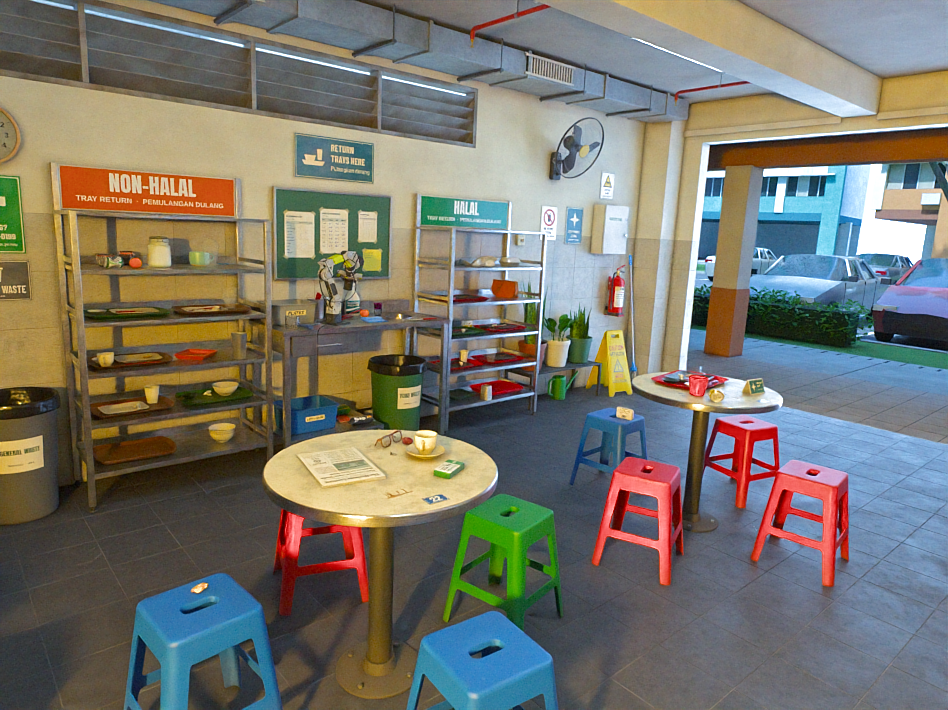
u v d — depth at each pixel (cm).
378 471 200.9
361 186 448.2
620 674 224.3
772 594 279.7
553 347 575.0
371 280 466.4
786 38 397.1
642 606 266.2
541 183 562.5
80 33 328.9
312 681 214.2
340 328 395.9
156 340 377.6
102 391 363.4
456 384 535.2
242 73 390.6
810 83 427.9
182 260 378.1
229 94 384.7
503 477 399.1
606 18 313.4
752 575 294.9
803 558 312.9
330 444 225.7
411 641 237.2
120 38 342.1
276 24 370.9
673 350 671.7
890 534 343.4
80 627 236.8
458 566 245.9
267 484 189.1
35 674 211.8
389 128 464.3
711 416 558.1
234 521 325.3
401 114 466.1
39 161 326.7
